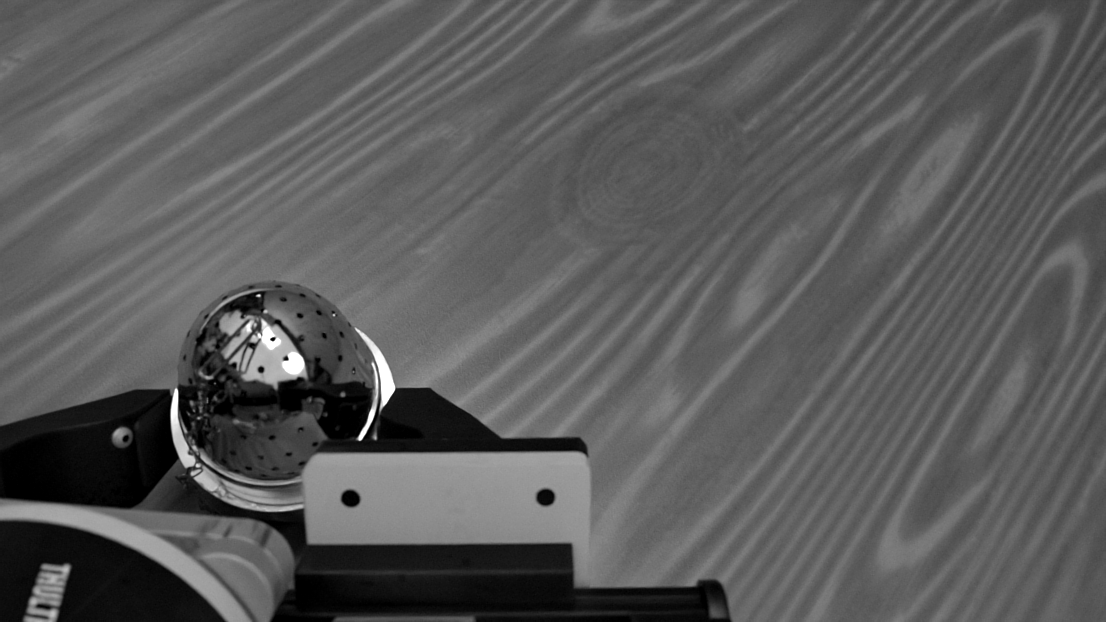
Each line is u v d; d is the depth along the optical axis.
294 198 0.264
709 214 0.280
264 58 0.292
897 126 0.312
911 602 0.222
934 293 0.275
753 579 0.220
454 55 0.304
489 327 0.249
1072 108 0.330
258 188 0.264
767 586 0.220
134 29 0.292
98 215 0.252
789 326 0.262
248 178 0.266
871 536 0.230
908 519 0.234
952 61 0.335
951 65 0.334
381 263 0.256
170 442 0.198
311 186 0.267
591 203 0.277
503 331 0.249
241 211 0.259
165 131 0.271
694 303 0.262
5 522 0.096
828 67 0.324
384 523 0.127
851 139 0.306
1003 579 0.228
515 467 0.124
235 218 0.258
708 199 0.283
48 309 0.235
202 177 0.264
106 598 0.089
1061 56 0.346
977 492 0.240
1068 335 0.273
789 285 0.269
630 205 0.278
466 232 0.265
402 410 0.181
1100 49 0.352
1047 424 0.255
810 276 0.272
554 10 0.322
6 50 0.281
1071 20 0.359
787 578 0.221
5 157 0.259
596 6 0.326
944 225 0.290
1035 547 0.234
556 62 0.308
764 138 0.301
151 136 0.270
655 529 0.224
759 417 0.244
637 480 0.230
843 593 0.221
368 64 0.296
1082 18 0.361
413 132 0.283
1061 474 0.246
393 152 0.278
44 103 0.271
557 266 0.263
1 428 0.169
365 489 0.125
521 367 0.244
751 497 0.232
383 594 0.120
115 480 0.179
